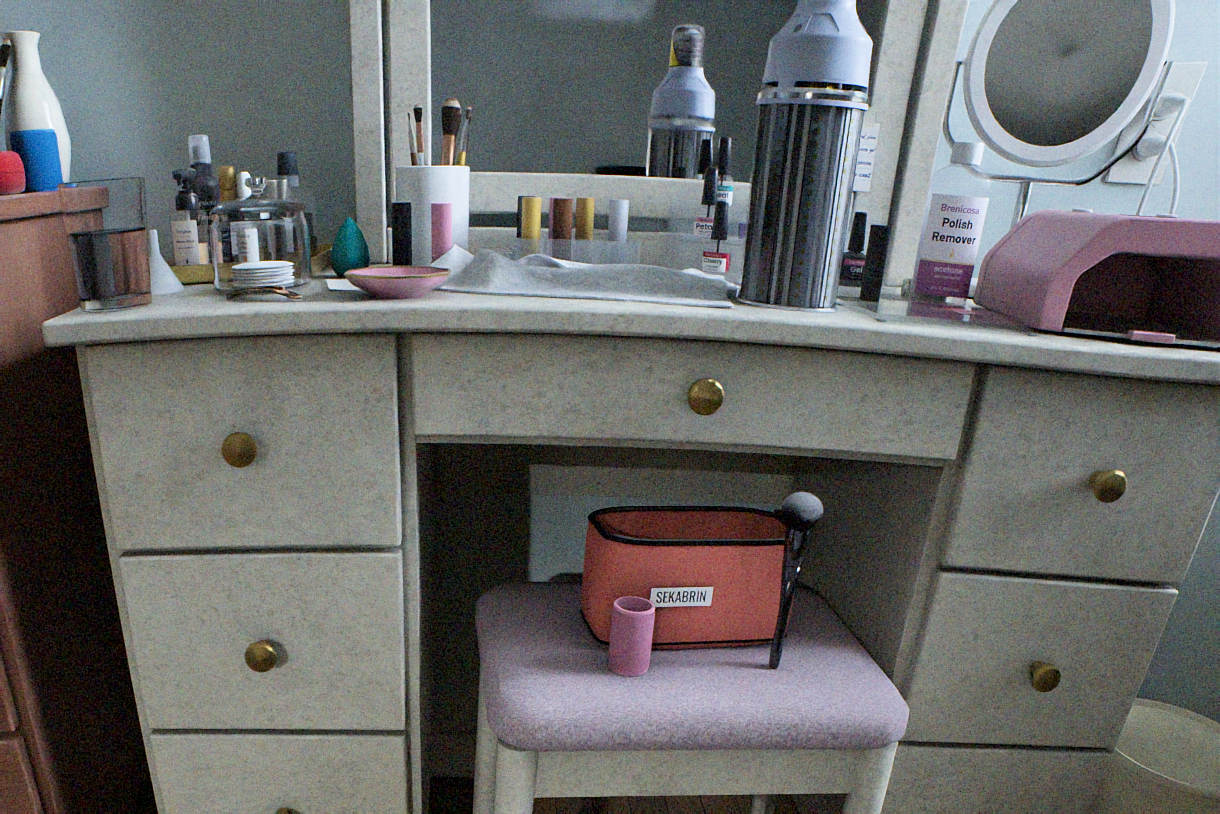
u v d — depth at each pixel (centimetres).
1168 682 140.3
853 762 89.1
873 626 98.7
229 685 95.2
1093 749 97.0
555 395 78.1
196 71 98.9
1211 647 136.3
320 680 94.6
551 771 89.0
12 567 91.7
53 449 99.4
